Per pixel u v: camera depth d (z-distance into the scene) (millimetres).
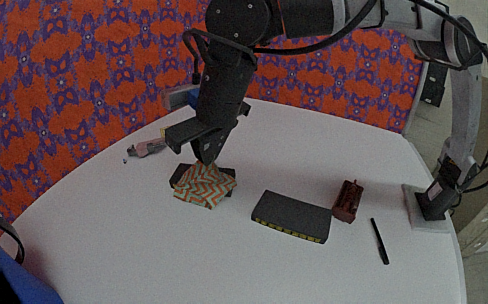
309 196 310
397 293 104
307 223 233
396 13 89
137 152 362
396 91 512
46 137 185
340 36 114
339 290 142
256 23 115
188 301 126
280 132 538
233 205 287
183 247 201
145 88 500
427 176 327
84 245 134
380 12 94
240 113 251
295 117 651
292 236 233
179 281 150
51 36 125
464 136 120
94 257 127
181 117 613
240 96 182
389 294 109
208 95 171
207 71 159
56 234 111
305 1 103
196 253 196
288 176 361
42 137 171
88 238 150
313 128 574
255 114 659
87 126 319
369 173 364
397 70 474
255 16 112
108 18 269
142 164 358
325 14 107
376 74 528
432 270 105
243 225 251
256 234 236
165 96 189
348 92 619
